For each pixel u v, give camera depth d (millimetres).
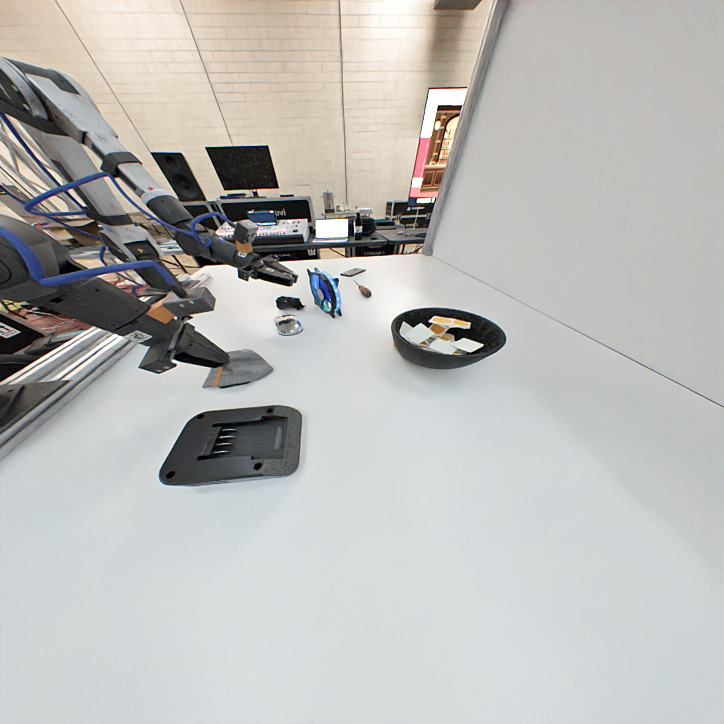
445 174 696
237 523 186
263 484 210
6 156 3563
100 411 290
